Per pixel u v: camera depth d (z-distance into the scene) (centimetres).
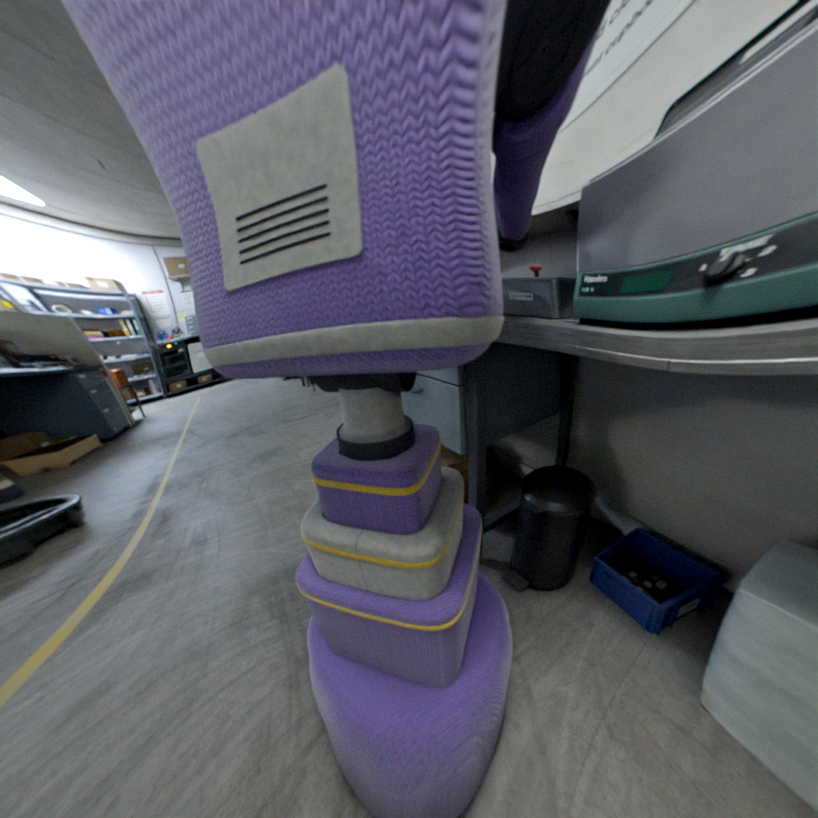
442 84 20.6
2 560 128.1
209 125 27.1
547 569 86.0
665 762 59.2
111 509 159.1
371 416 47.4
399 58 20.7
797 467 69.9
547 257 106.6
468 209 23.5
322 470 48.7
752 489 75.0
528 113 33.9
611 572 79.6
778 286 33.1
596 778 56.9
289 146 24.8
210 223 30.7
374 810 53.2
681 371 35.3
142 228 384.8
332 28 21.6
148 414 372.3
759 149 34.5
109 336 404.1
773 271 33.2
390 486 45.2
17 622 104.9
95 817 64.3
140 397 433.4
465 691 53.3
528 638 75.8
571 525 78.3
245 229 29.1
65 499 147.7
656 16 75.3
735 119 35.5
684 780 58.3
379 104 21.7
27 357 248.3
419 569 45.4
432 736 49.5
